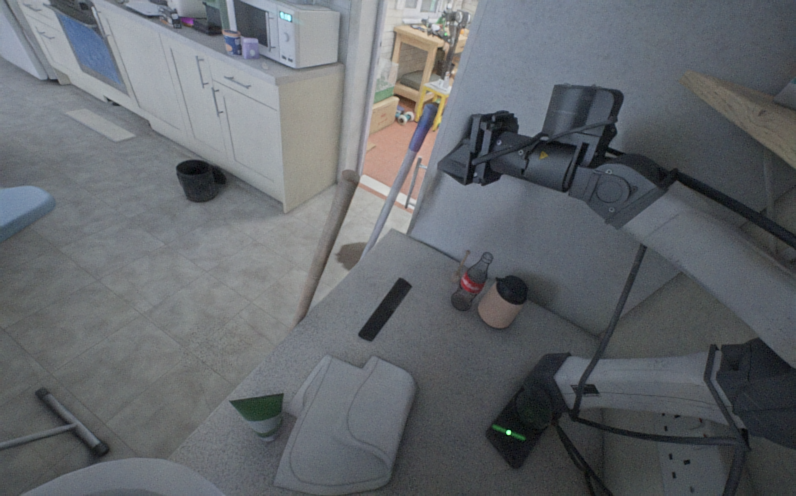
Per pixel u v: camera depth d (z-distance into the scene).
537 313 0.760
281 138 1.736
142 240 1.701
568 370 0.456
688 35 0.430
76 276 1.471
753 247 0.271
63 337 1.272
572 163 0.351
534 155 0.375
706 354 0.347
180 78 1.884
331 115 2.046
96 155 2.122
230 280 1.640
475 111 0.621
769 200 0.391
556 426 0.493
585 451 0.544
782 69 0.407
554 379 0.457
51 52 2.477
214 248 1.770
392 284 0.725
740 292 0.277
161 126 2.274
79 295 1.409
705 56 0.433
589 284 0.707
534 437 0.532
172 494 0.214
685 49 0.438
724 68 0.430
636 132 0.516
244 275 1.682
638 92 0.487
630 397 0.387
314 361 0.554
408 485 0.453
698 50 0.433
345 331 0.610
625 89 0.493
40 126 2.215
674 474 0.376
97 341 1.289
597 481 0.428
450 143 0.683
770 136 0.214
